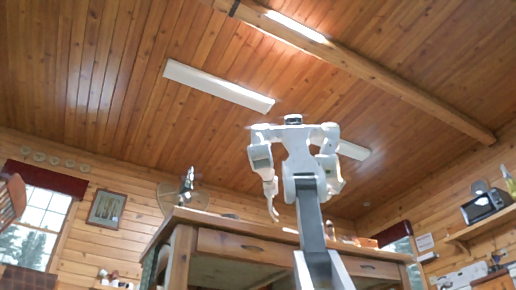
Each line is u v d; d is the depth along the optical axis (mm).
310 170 1653
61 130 3808
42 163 3732
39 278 2811
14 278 2681
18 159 3603
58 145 3966
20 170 3458
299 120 2045
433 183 4512
